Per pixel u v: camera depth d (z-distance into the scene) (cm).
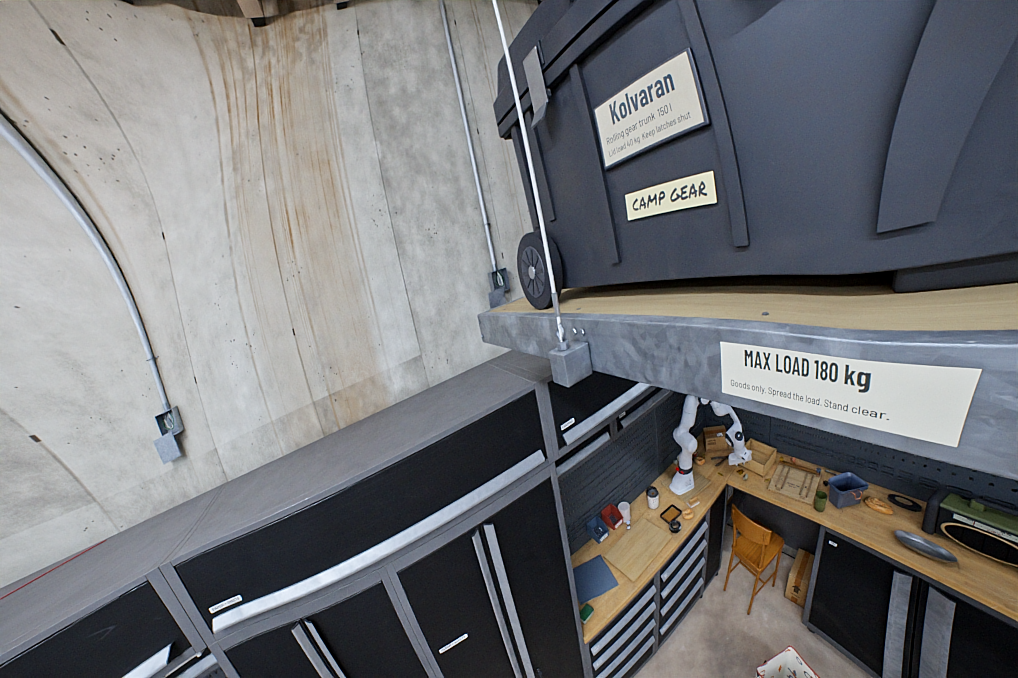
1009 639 107.8
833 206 23.3
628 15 36.7
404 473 108.7
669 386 41.5
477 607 126.5
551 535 141.1
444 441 114.6
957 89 17.4
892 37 18.7
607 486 227.9
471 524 122.0
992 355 14.4
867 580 129.5
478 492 120.9
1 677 62.3
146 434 103.0
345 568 99.0
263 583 86.4
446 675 122.2
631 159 48.0
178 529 87.8
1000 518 112.6
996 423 14.9
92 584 72.7
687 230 43.0
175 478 109.8
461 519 119.9
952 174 18.4
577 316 58.7
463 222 171.9
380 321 156.5
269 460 135.1
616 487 244.2
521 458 130.1
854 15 19.5
